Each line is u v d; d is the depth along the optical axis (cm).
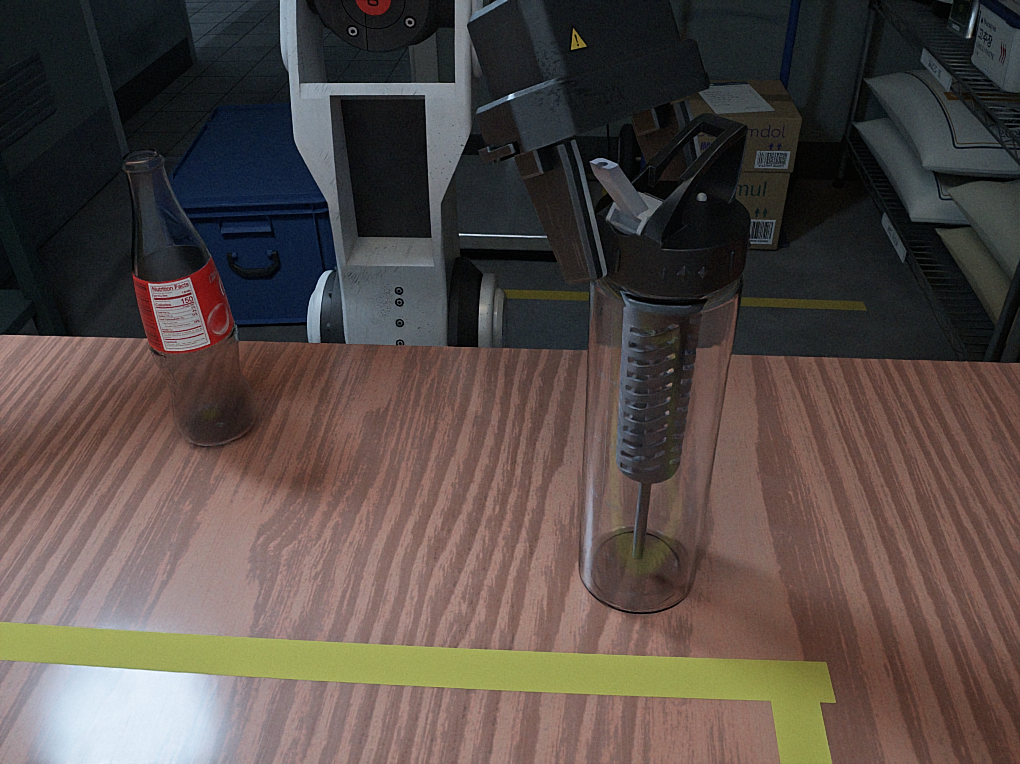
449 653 49.1
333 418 65.7
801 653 48.5
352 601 52.1
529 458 61.8
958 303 210.4
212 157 208.7
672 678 47.5
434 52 253.5
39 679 48.0
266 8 441.8
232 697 47.0
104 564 54.6
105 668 48.5
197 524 57.3
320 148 77.6
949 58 241.7
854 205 252.7
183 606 52.0
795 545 54.9
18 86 227.9
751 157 215.7
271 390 68.6
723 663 48.1
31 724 45.7
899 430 63.3
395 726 45.5
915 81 218.9
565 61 35.7
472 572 53.7
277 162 205.2
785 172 218.0
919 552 54.1
